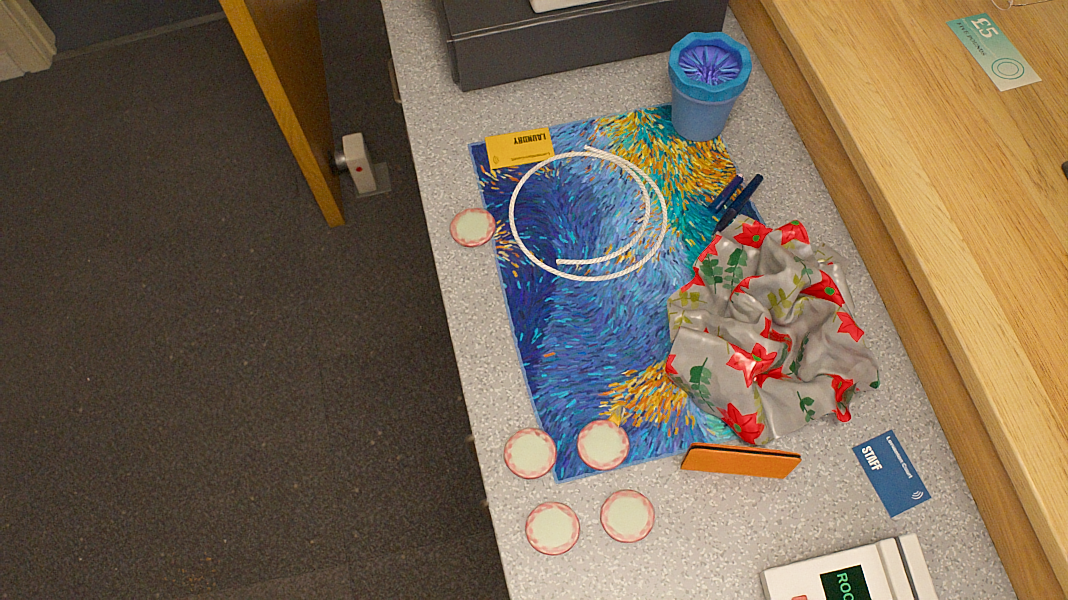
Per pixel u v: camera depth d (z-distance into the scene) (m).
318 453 1.773
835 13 0.948
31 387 1.877
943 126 0.859
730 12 1.131
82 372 1.890
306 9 2.183
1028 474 0.673
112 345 1.922
